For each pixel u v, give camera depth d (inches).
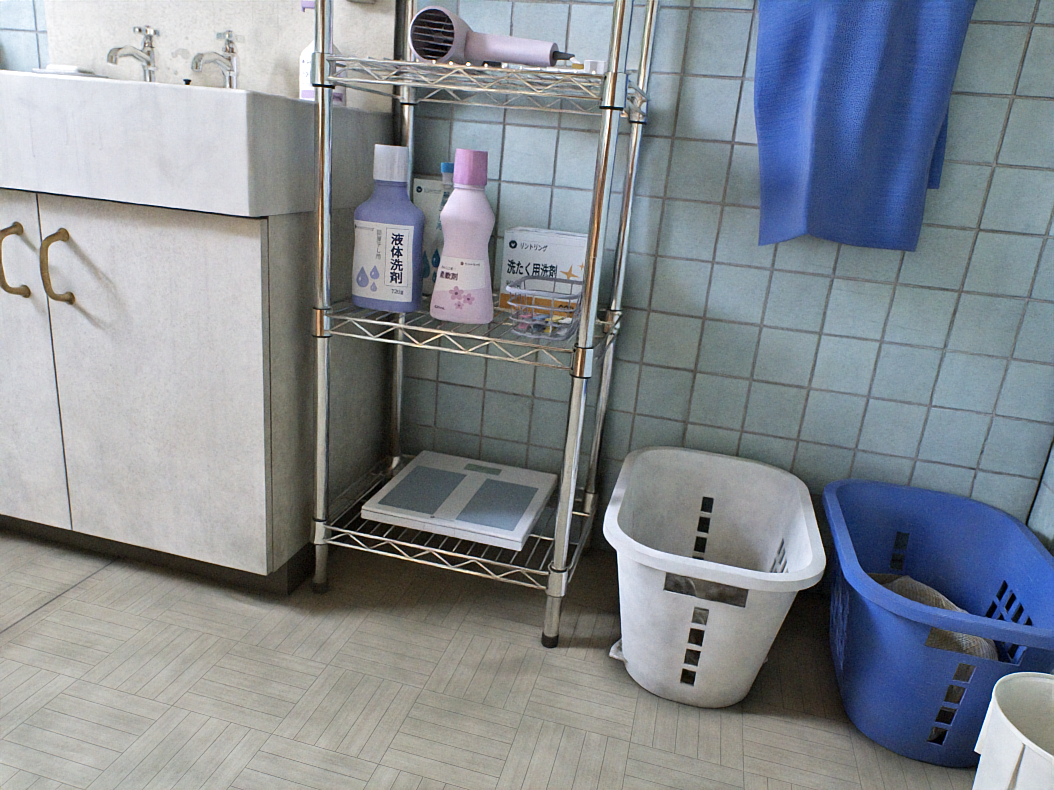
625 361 59.25
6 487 54.37
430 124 57.85
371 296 49.05
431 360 63.32
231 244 44.34
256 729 41.71
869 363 54.66
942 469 55.43
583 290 43.67
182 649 47.48
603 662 49.91
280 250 45.85
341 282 54.11
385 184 47.23
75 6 61.81
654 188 55.04
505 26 54.52
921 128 46.64
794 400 56.73
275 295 46.11
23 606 50.18
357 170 53.70
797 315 54.99
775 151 49.95
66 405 50.86
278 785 38.27
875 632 42.33
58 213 46.77
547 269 51.95
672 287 56.68
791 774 42.00
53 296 46.91
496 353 61.69
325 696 44.63
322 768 39.54
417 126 58.14
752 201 53.62
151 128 42.59
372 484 65.56
